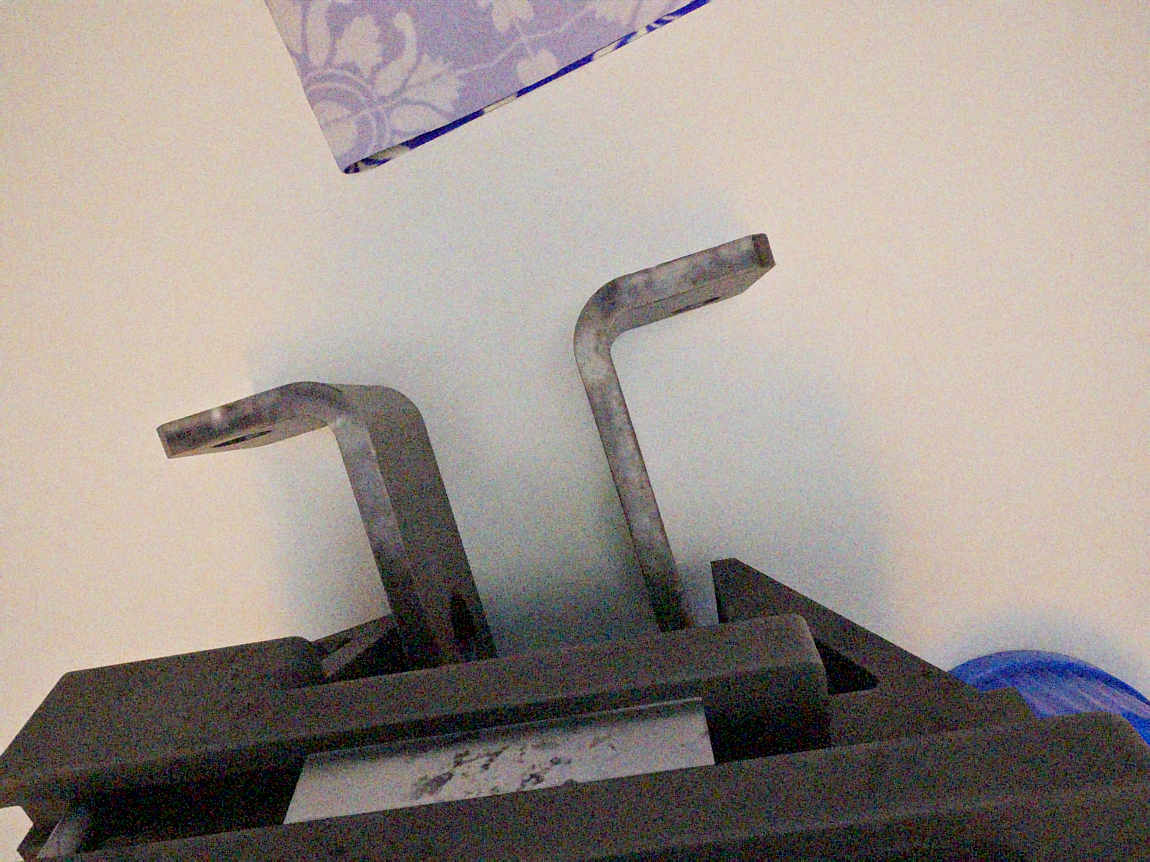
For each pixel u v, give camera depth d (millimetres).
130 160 154
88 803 84
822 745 81
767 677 77
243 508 155
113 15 153
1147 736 122
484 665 84
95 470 156
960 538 148
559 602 152
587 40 146
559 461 151
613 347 150
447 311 151
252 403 118
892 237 146
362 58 142
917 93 145
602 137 149
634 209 149
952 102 145
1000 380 146
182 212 153
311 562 155
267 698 86
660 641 82
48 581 158
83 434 156
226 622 156
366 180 151
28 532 157
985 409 147
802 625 81
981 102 145
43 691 159
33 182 155
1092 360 145
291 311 153
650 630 152
